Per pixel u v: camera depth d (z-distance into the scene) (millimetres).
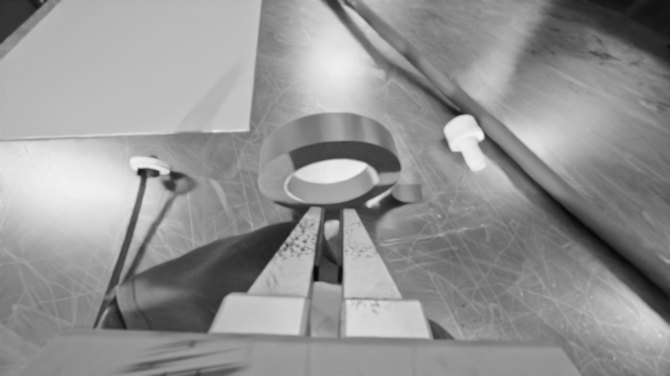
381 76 265
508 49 335
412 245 166
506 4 424
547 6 445
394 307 58
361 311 56
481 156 189
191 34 262
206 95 216
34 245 139
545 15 420
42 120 182
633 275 173
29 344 116
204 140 193
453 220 180
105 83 210
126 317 116
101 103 197
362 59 279
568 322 151
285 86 238
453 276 158
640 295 166
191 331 111
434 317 144
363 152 106
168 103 206
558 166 224
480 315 147
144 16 271
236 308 55
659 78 346
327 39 293
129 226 144
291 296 59
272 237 143
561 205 200
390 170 126
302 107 225
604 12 468
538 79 302
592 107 283
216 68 237
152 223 154
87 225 148
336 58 274
